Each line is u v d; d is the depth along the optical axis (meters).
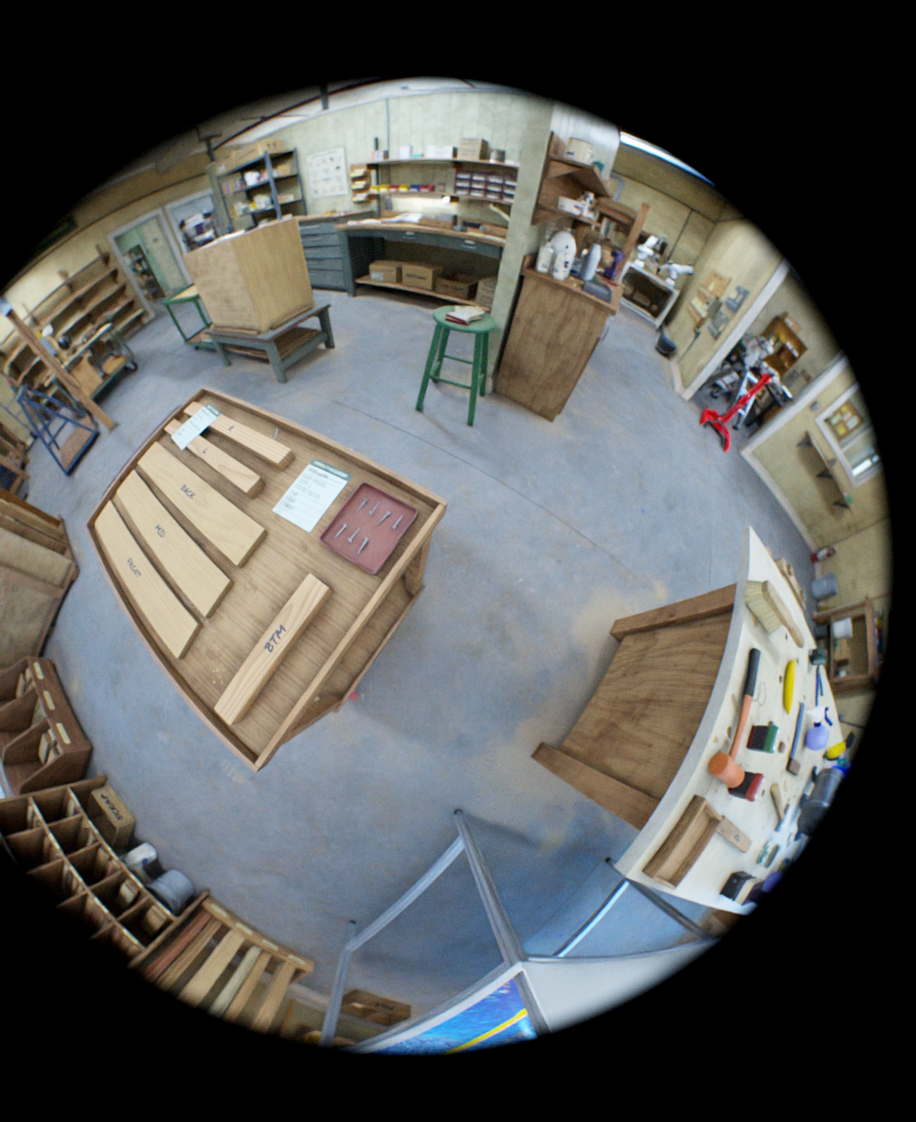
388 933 0.689
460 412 1.640
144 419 1.779
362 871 0.849
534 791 0.981
